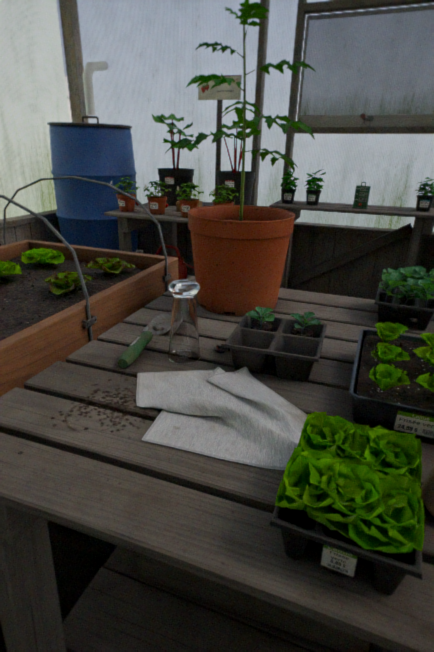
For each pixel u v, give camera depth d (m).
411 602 0.422
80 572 1.264
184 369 0.832
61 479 0.558
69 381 0.782
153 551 0.470
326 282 3.119
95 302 1.033
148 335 0.905
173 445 0.621
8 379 0.815
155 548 0.469
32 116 3.041
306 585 0.434
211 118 3.086
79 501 0.525
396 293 1.043
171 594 0.987
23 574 0.685
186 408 0.683
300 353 0.843
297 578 0.440
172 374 0.809
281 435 0.607
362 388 0.688
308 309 1.151
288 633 0.910
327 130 2.772
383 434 0.522
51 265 1.482
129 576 1.020
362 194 2.590
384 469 0.465
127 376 0.803
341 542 0.409
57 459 0.593
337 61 2.727
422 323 1.024
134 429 0.656
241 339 0.872
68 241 3.075
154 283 1.300
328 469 0.466
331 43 2.705
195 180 3.289
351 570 0.425
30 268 1.433
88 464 0.584
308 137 2.907
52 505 0.519
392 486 0.443
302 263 3.132
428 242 2.796
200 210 1.173
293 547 0.446
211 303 1.103
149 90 3.173
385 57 2.635
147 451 0.611
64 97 3.299
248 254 1.014
